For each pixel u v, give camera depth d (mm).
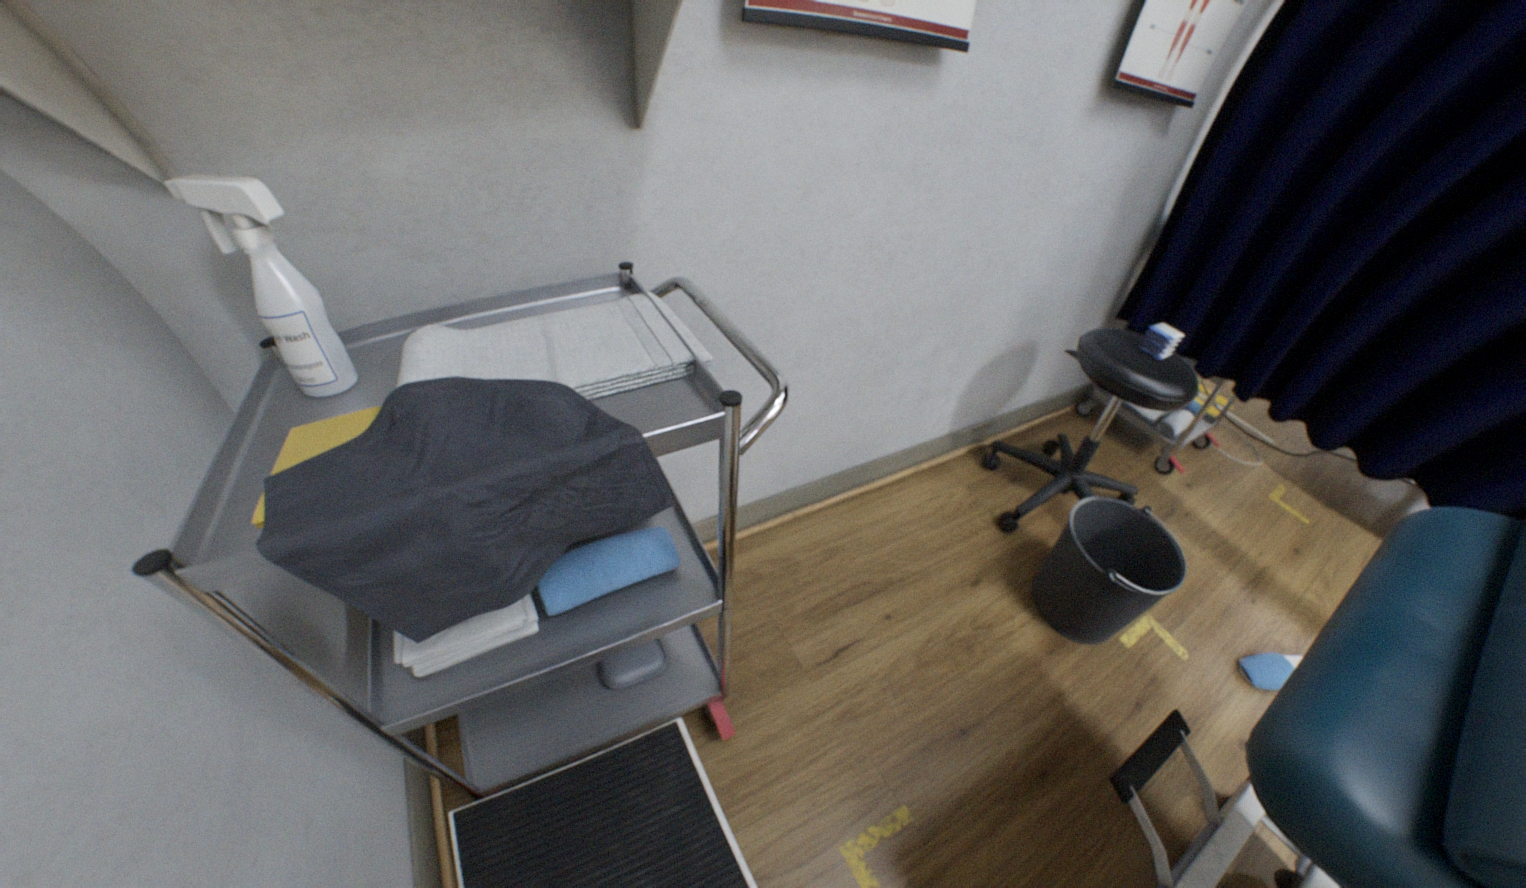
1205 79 1068
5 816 282
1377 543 1430
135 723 347
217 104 409
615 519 474
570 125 592
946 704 1030
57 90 349
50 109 339
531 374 495
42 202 401
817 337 1045
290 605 611
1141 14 804
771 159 749
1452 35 858
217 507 362
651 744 759
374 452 417
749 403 1076
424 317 598
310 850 478
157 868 336
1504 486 865
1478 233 821
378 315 622
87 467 367
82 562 344
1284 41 942
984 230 1067
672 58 592
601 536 781
